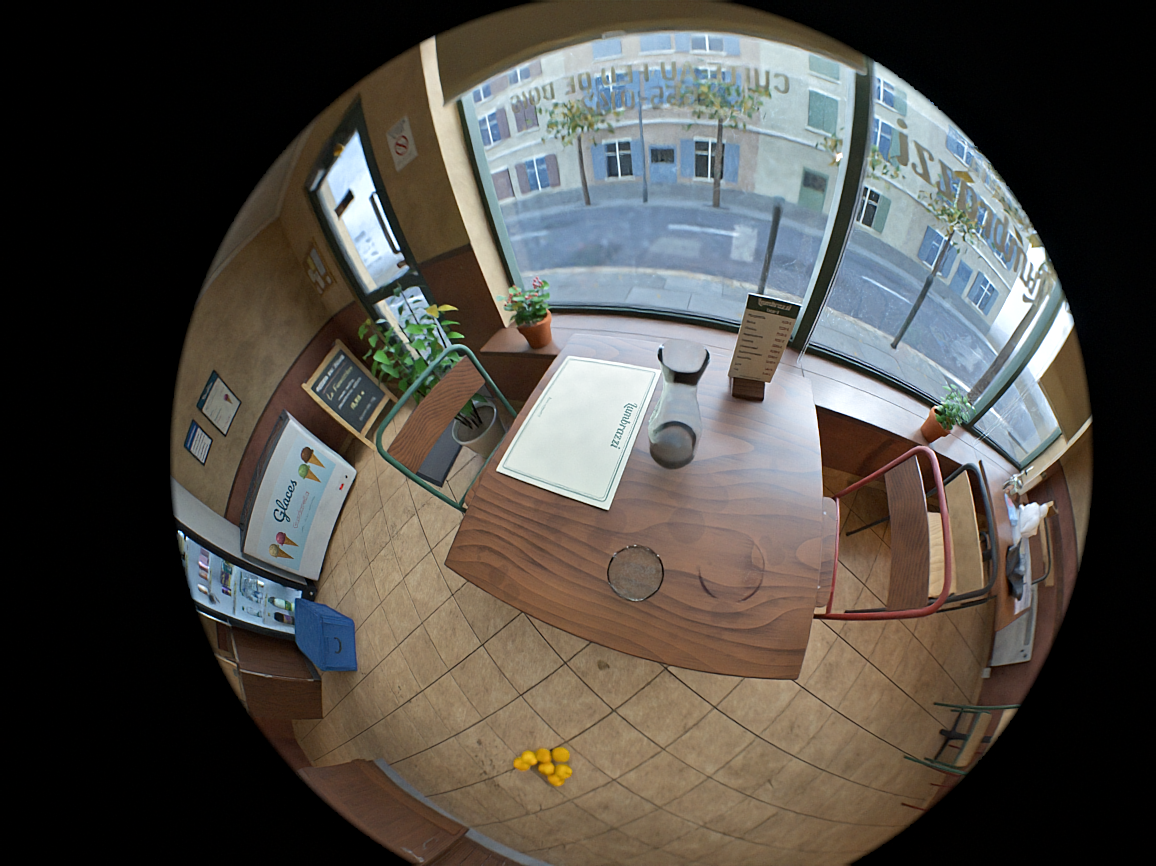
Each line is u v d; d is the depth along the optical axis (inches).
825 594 22.40
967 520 12.84
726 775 20.41
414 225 20.96
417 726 22.88
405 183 13.71
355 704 19.87
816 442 19.48
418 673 30.55
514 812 13.85
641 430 21.07
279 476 25.15
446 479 53.81
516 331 38.40
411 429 23.32
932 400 25.79
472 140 12.75
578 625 14.20
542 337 33.60
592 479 19.04
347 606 35.46
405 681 28.75
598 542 16.90
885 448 34.59
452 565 16.19
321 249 18.25
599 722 28.84
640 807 17.38
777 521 16.60
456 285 32.14
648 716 29.24
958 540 13.80
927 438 22.99
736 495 17.84
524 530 17.51
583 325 37.12
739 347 19.12
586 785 20.81
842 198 12.44
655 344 26.48
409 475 23.78
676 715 28.99
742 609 13.97
